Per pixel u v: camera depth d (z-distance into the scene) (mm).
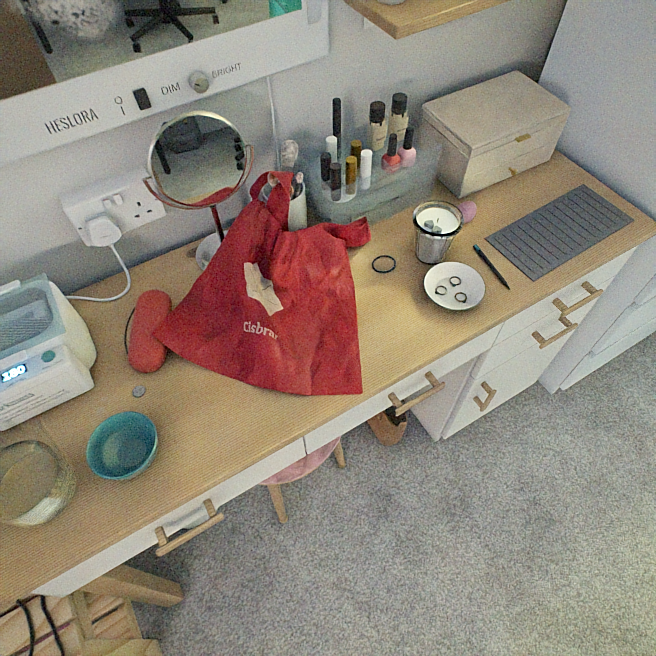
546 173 1039
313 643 1212
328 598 1265
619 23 886
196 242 952
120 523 666
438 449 1477
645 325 1407
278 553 1328
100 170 782
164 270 915
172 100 726
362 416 872
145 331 791
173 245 976
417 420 1530
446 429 1389
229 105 817
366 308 855
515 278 884
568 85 1030
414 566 1302
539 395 1567
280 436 729
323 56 804
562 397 1561
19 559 644
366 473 1442
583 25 945
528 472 1432
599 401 1551
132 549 757
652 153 939
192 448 722
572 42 980
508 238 933
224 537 1353
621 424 1507
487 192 1011
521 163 1016
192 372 793
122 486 694
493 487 1411
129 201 803
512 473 1432
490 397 1150
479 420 1525
